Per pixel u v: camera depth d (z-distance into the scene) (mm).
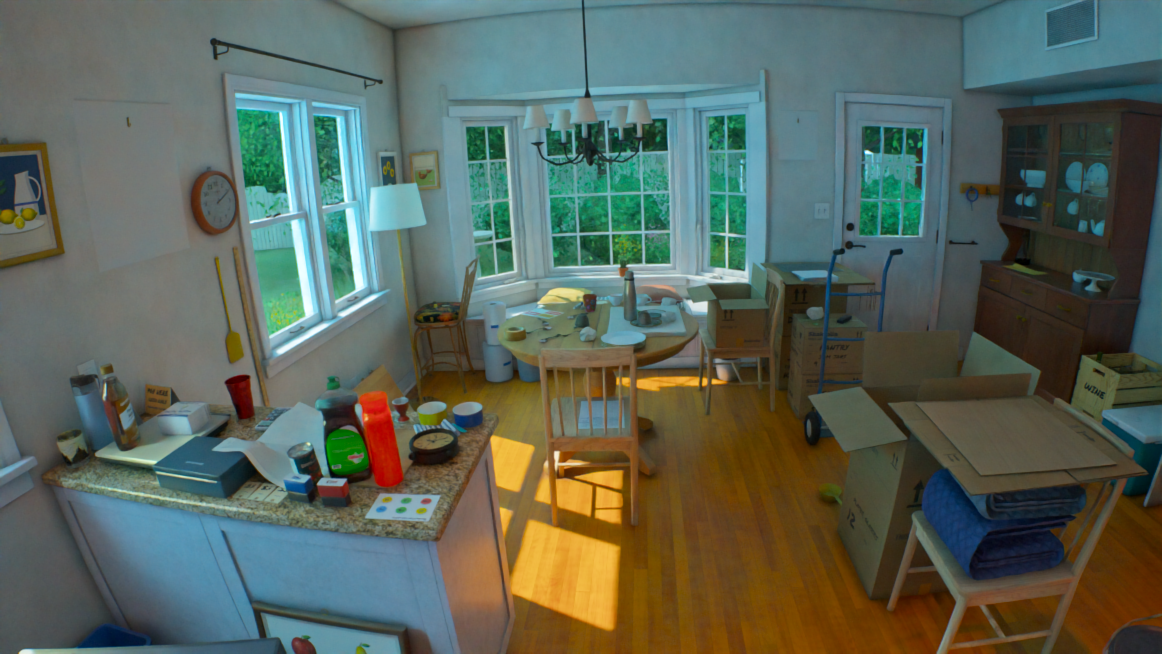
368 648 1245
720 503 2609
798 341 3373
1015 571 1313
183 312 1924
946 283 3964
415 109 3988
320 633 1257
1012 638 1347
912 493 1722
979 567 1334
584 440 2411
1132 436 2121
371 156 3588
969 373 1975
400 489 1259
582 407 2706
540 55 3797
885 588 1849
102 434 1381
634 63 3755
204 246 2043
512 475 2968
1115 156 2410
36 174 1243
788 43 3598
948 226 3836
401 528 1116
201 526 1226
